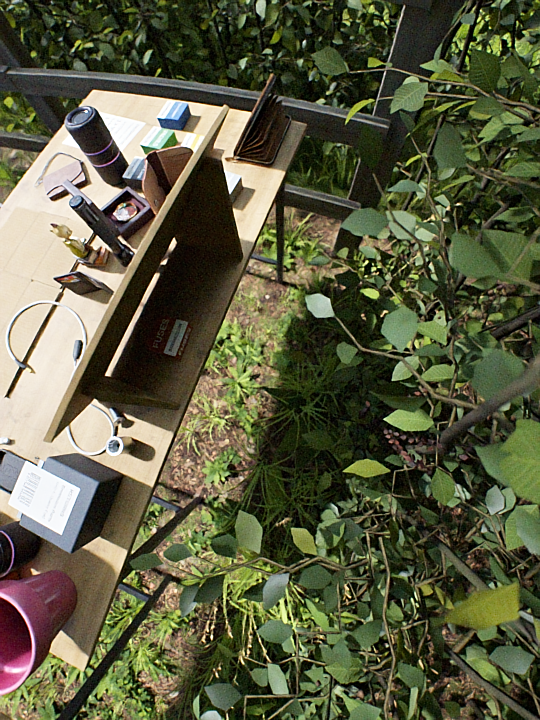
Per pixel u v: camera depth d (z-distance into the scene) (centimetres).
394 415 44.5
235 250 55.1
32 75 88.9
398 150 82.3
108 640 98.1
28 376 53.2
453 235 19.4
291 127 68.6
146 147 64.9
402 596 48.6
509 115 45.7
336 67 41.7
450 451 38.2
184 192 34.2
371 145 21.8
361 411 56.3
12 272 59.0
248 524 37.7
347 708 43.0
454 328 38.2
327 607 35.6
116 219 60.7
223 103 82.6
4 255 60.4
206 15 118.0
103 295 57.4
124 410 51.0
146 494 47.1
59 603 37.9
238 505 108.2
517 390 12.4
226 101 81.7
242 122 69.6
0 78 93.0
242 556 99.5
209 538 102.7
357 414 66.9
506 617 13.9
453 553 48.3
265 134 60.7
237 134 68.4
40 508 39.8
